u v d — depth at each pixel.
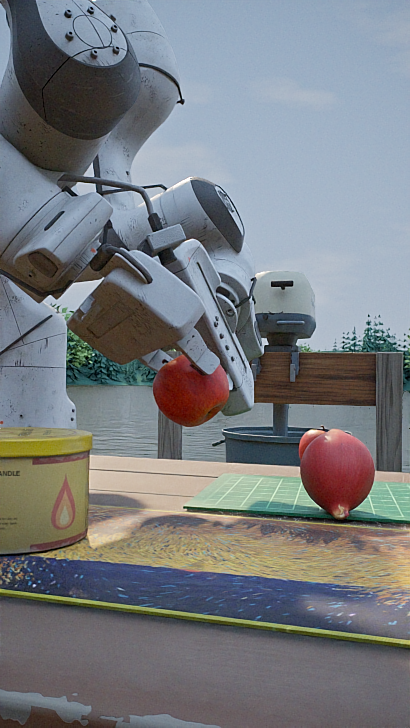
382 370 2.095
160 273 0.457
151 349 0.525
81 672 0.266
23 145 0.507
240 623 0.310
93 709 0.236
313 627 0.306
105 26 0.458
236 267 0.742
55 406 0.917
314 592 0.357
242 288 0.715
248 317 0.733
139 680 0.260
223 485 0.711
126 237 0.763
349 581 0.378
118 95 0.467
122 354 0.591
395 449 2.074
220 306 0.683
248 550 0.443
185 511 0.592
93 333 0.603
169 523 0.521
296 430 2.763
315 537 0.484
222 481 0.740
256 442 2.300
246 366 0.710
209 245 0.757
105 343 0.597
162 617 0.329
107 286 0.464
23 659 0.277
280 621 0.313
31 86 0.451
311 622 0.312
